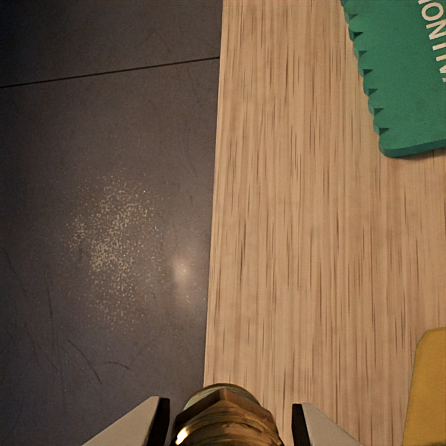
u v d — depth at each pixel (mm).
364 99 220
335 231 211
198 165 1258
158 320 1201
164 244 1240
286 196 221
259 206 224
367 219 208
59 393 1241
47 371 1265
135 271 1249
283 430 201
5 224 1408
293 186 221
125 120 1357
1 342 1327
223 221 228
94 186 1342
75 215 1341
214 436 89
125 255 1268
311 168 221
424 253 199
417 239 201
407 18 212
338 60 228
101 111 1389
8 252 1383
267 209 223
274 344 209
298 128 227
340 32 230
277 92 234
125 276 1255
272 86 235
